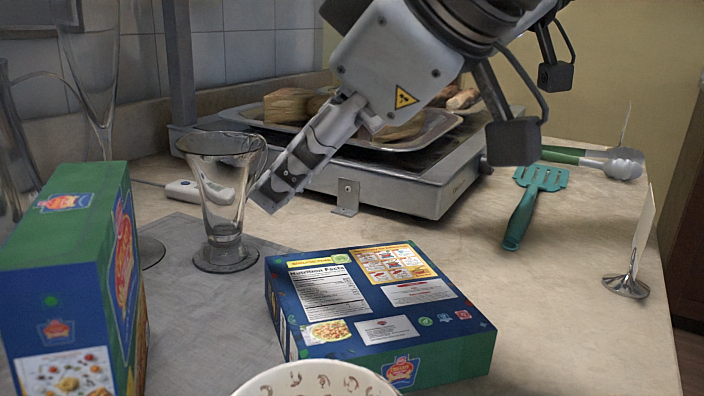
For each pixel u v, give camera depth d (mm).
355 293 341
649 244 531
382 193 544
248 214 547
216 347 336
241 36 889
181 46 626
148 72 726
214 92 815
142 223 511
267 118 678
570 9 2080
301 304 325
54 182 258
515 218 521
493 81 247
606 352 355
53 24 585
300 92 711
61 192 246
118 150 673
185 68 640
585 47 2099
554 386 320
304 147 282
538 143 254
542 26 423
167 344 336
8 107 387
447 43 222
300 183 301
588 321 390
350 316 316
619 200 654
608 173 735
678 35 1936
